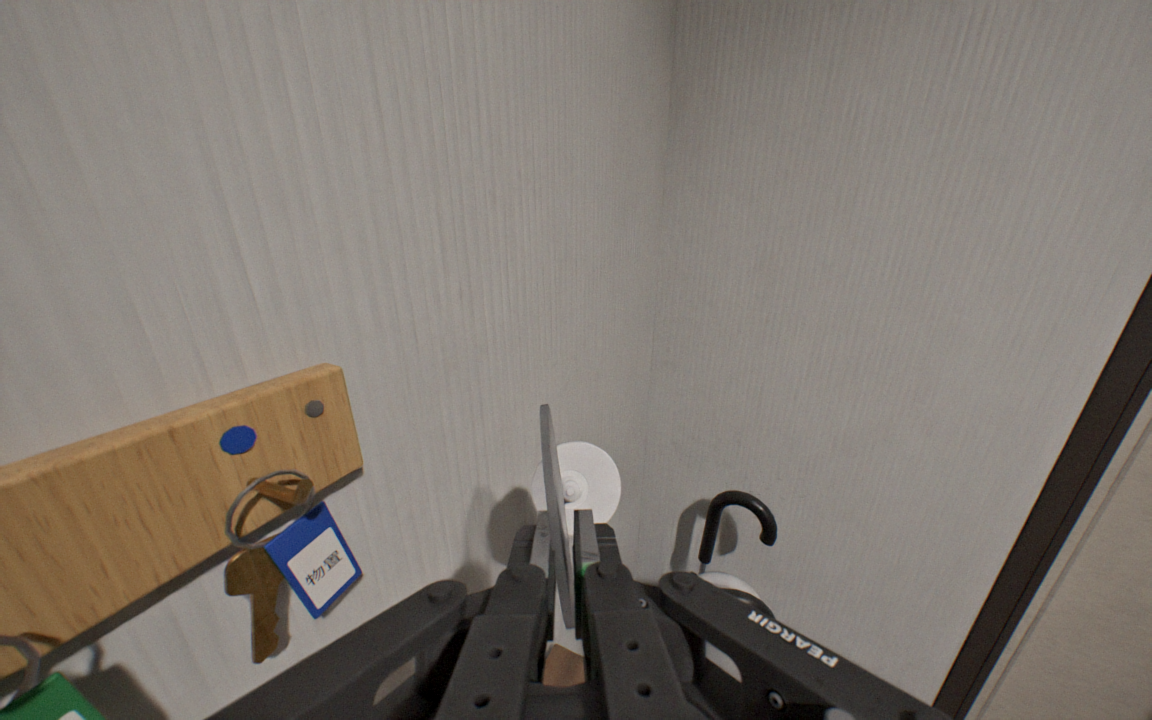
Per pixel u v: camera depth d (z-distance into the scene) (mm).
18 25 91
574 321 381
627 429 610
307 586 153
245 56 128
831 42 455
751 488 674
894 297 507
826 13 449
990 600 570
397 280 194
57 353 104
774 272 555
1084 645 590
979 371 494
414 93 186
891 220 483
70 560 104
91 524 106
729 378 629
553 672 413
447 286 224
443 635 86
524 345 307
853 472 596
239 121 130
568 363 383
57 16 96
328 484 166
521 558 116
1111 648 577
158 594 130
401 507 219
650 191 527
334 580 163
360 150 167
